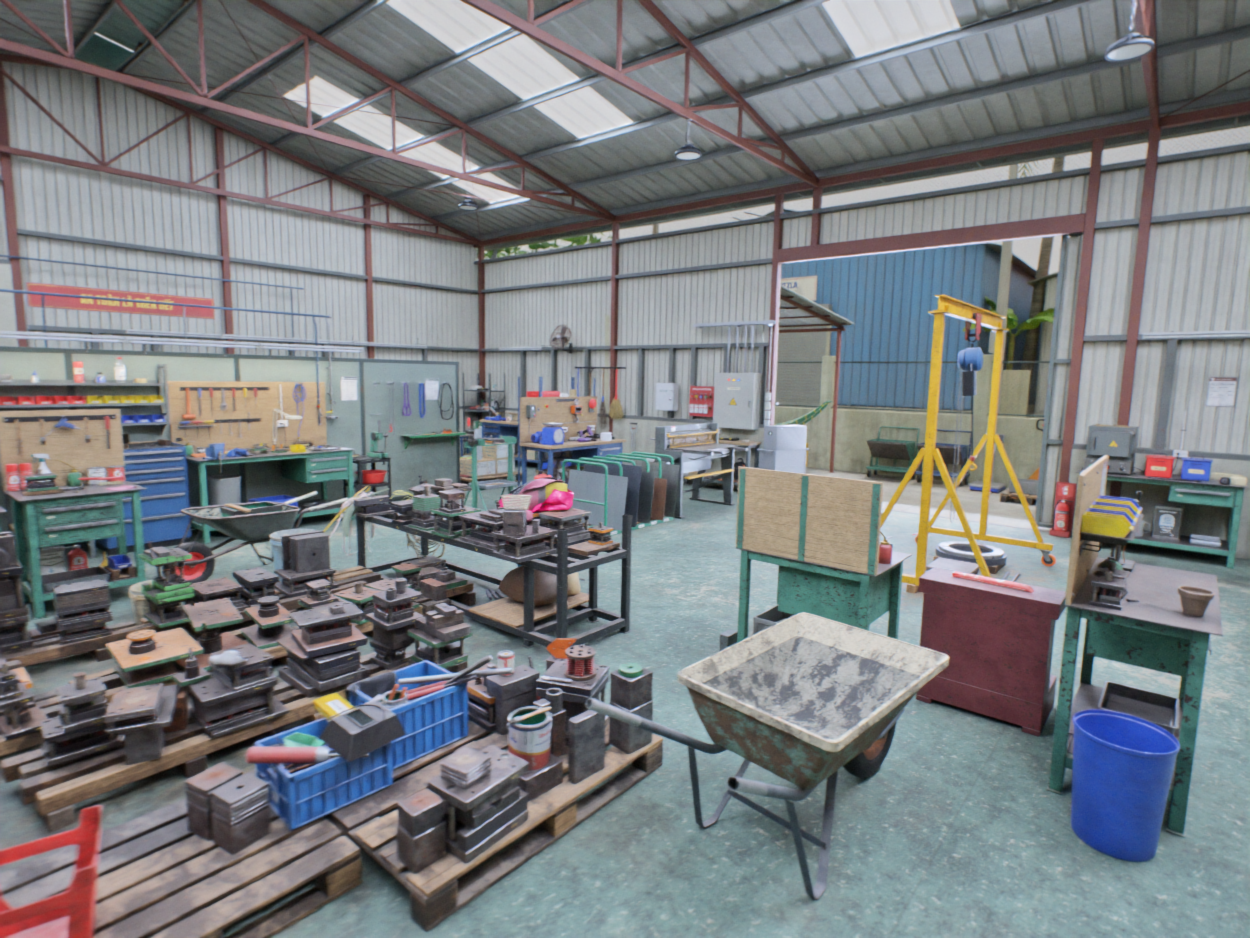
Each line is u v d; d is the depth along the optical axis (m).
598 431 12.745
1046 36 6.427
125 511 6.483
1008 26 6.368
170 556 4.321
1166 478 6.966
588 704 2.286
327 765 2.490
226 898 2.110
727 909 2.274
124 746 2.941
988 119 7.855
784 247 10.150
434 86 8.832
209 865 2.249
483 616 4.705
